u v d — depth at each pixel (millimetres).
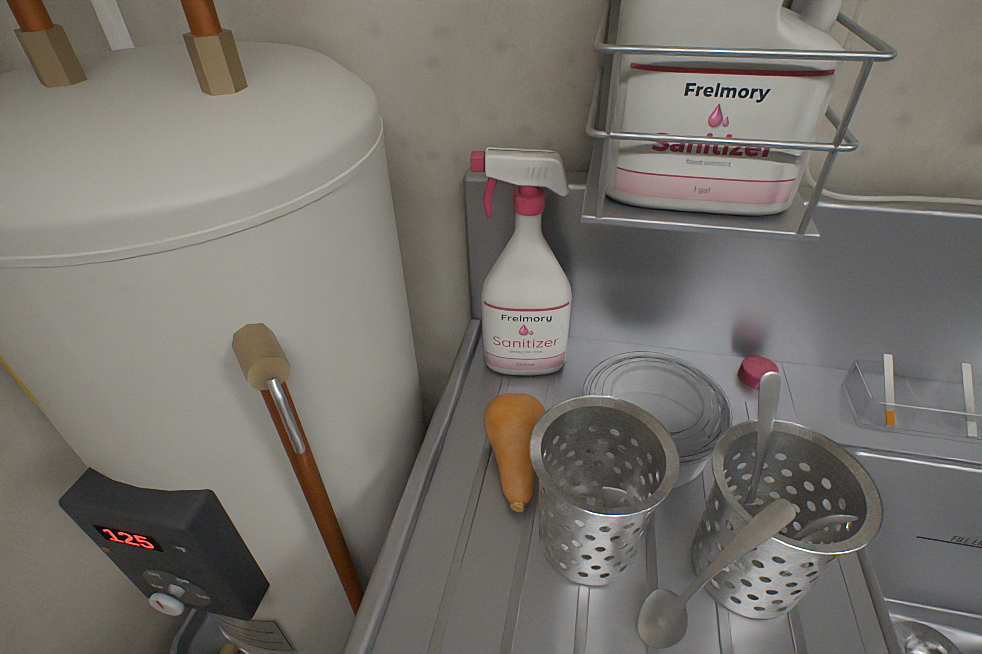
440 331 842
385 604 463
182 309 367
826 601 462
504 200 628
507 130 620
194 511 464
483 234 663
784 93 385
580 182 603
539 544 507
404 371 593
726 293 644
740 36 369
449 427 617
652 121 416
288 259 392
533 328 625
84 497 475
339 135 400
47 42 420
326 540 529
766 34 365
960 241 550
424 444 583
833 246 581
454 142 642
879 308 615
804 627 447
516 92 591
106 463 469
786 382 662
